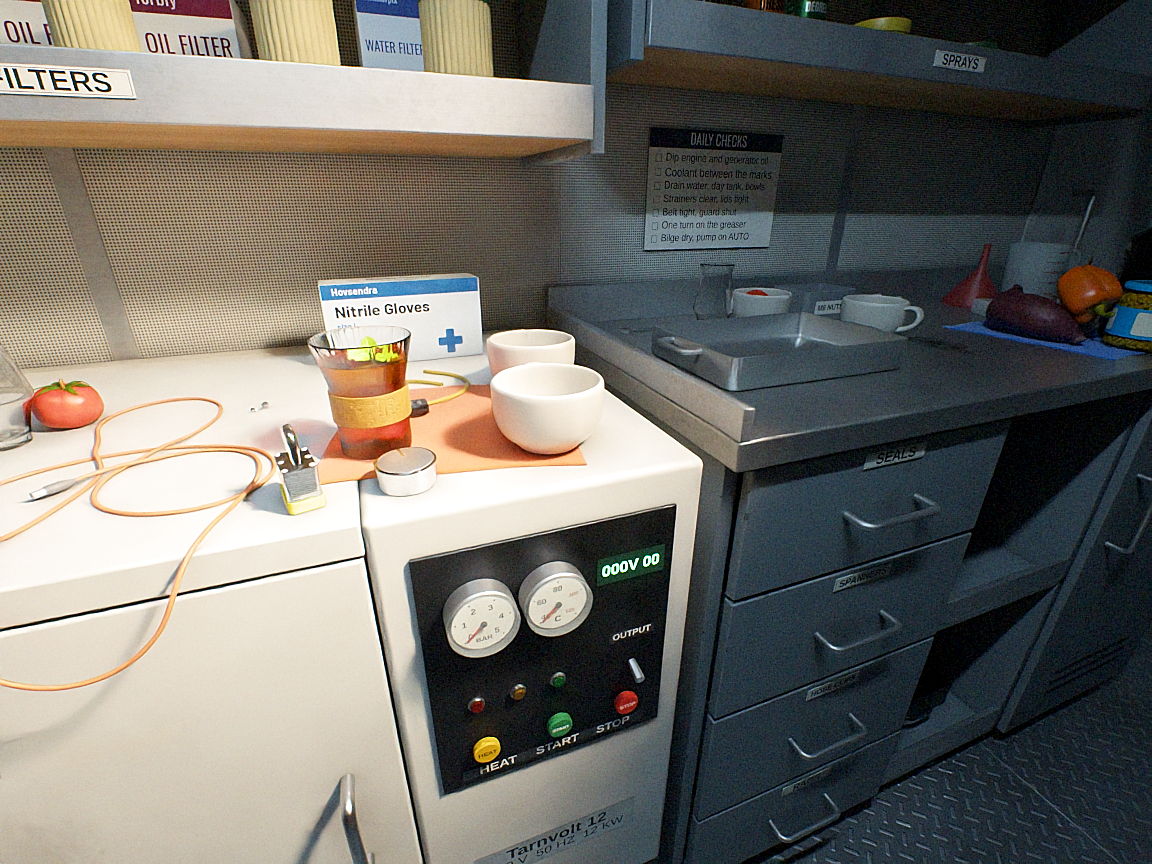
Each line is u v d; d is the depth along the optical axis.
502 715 0.517
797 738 0.817
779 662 0.719
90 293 0.761
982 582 0.986
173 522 0.393
